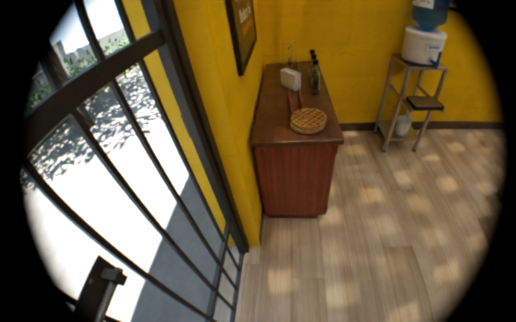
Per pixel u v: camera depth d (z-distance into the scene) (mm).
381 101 1923
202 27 553
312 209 1416
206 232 1529
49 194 237
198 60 616
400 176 1707
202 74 645
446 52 1588
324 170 1162
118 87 368
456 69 1666
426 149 1900
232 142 819
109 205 1805
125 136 2677
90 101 3845
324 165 1137
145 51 436
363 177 1747
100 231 1605
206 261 1369
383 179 1707
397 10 1446
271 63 1825
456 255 1174
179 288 1250
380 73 1792
